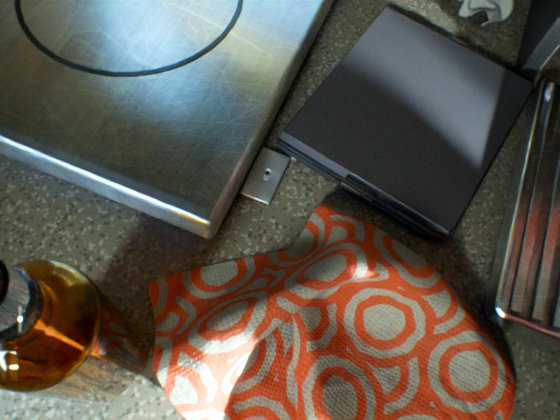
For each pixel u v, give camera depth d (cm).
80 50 33.0
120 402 26.8
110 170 29.4
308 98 36.3
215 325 24.4
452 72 36.7
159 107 31.5
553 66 39.2
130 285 29.5
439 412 27.0
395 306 27.6
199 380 24.0
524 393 28.4
